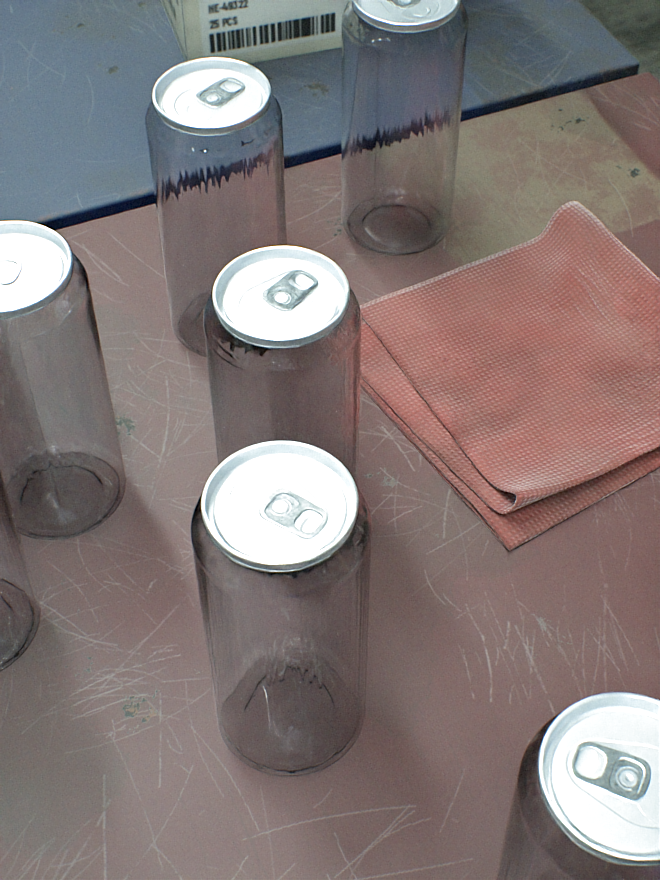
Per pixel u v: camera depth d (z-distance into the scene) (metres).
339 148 0.871
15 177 0.845
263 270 0.565
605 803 0.412
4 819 0.570
